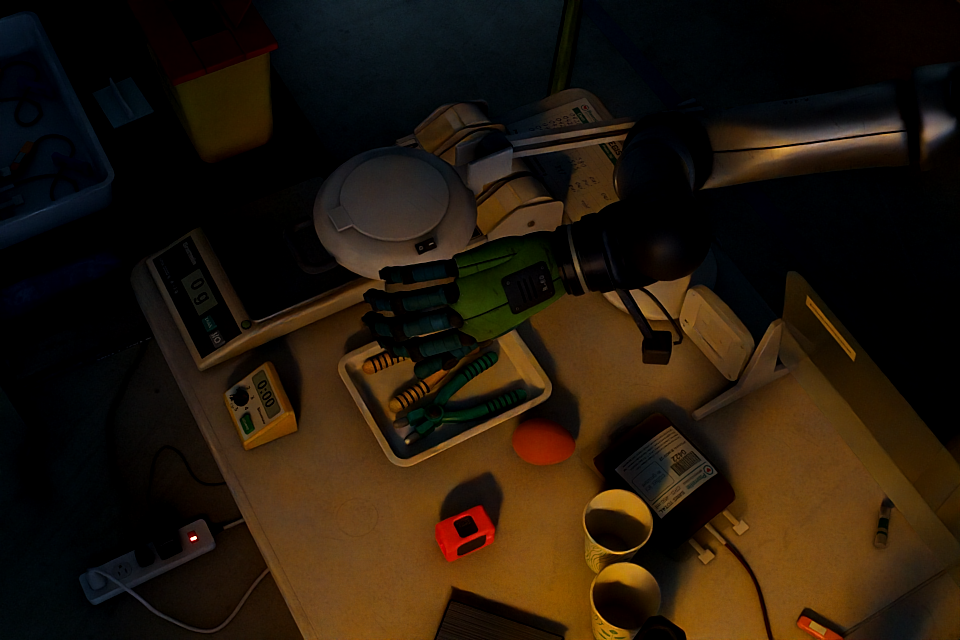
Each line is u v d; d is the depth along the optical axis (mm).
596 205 1708
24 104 1762
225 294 1546
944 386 2445
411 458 1446
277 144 1746
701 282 1624
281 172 1726
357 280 1554
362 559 1404
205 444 2287
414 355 966
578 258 936
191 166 1715
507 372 1550
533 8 2996
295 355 1552
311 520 1427
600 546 1311
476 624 1351
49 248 1624
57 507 2199
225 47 1561
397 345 977
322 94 2799
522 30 2950
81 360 1969
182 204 1677
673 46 2947
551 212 1627
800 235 2641
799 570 1424
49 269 1626
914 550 1445
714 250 1680
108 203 1658
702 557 1422
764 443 1516
